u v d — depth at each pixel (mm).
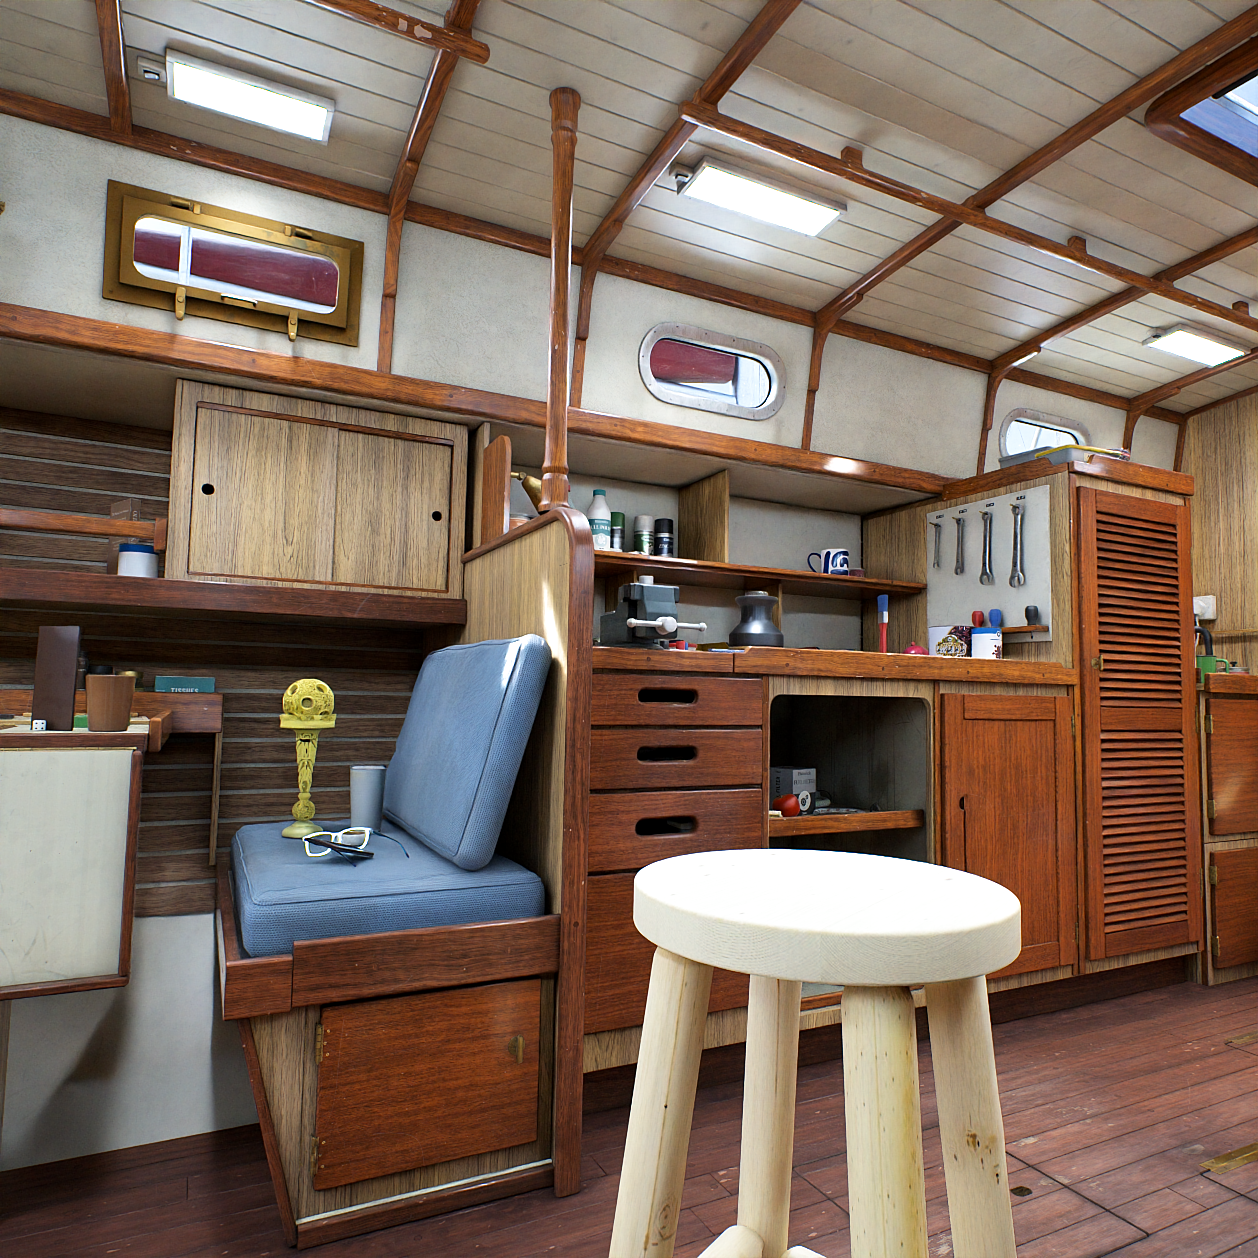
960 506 2590
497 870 1450
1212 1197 1383
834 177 1860
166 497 2171
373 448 1987
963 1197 829
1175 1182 1425
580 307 2095
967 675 2041
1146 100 1600
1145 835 2325
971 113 1671
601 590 2523
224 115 1625
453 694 1690
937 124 1701
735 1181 1403
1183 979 2461
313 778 2130
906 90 1611
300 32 1469
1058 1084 1785
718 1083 1750
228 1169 1410
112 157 1660
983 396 2741
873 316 2444
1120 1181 1425
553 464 1547
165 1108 1547
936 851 1983
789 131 1719
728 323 2302
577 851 1392
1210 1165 1478
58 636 1319
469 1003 1337
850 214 1989
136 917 1797
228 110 1617
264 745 2114
